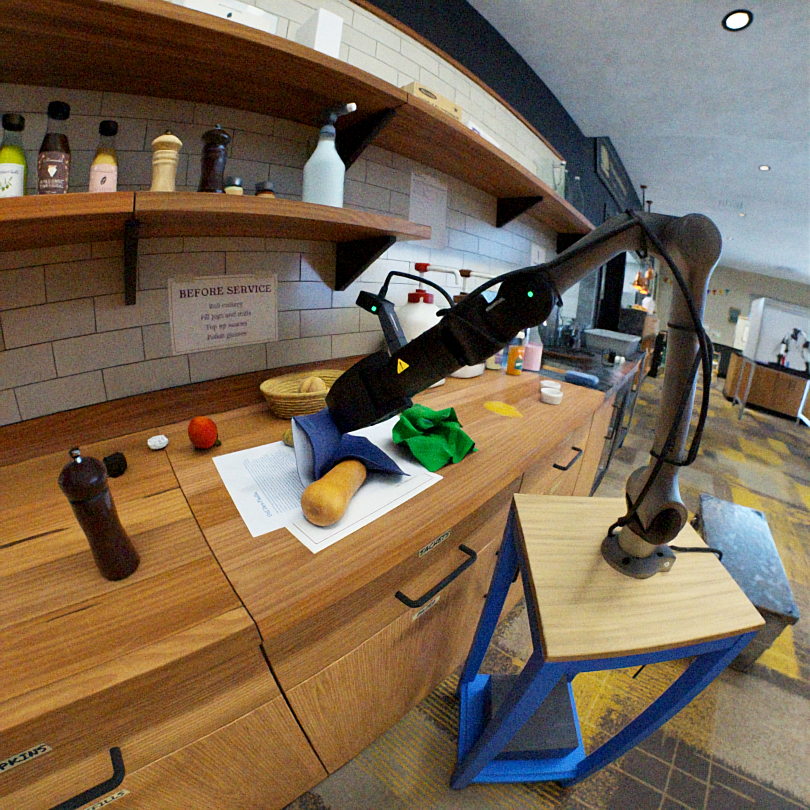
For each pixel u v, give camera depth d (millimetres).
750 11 465
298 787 458
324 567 346
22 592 200
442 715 804
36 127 287
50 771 125
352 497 479
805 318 3161
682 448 358
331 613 380
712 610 307
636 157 2654
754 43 577
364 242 789
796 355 3384
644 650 285
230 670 281
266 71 424
